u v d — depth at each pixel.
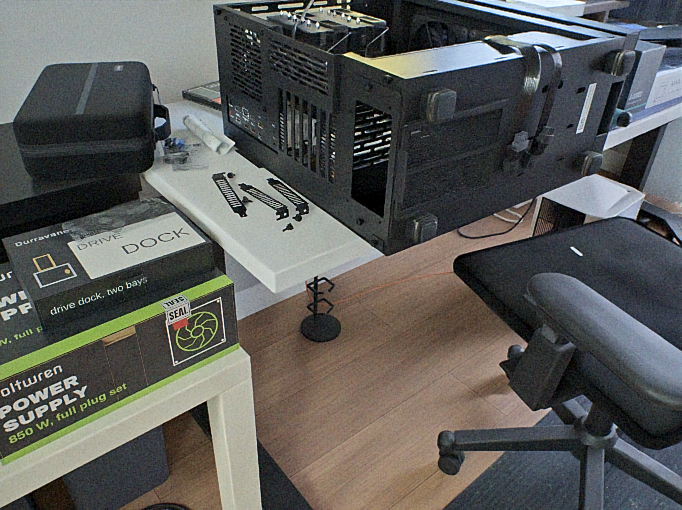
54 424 0.612
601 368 0.850
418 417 1.376
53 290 0.599
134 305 0.649
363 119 0.673
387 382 1.469
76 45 1.048
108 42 1.082
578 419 1.206
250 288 1.626
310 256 0.661
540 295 0.773
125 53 1.111
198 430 1.319
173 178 0.818
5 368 0.559
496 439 1.197
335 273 1.848
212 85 1.140
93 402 0.634
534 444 1.192
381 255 1.967
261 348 1.558
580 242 1.150
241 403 0.776
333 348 1.569
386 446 1.301
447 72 0.581
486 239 2.090
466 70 0.597
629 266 1.076
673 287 1.030
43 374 0.575
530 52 0.647
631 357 0.666
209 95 1.130
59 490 1.178
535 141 0.723
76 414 0.626
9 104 1.021
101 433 0.638
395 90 0.565
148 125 0.808
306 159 0.796
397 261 1.945
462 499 1.190
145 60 1.142
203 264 0.698
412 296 1.782
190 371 0.713
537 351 0.836
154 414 0.678
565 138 0.784
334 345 1.579
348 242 0.691
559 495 1.208
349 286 1.814
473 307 1.747
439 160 0.635
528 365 0.862
